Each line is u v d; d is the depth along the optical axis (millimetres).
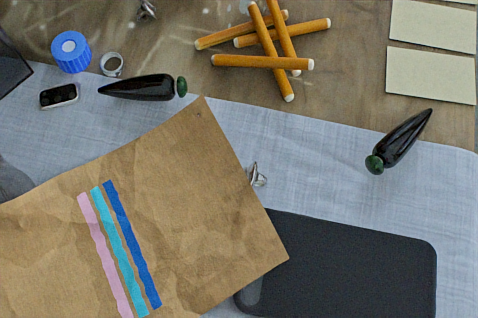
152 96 405
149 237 376
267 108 418
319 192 390
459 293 359
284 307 347
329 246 363
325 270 356
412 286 351
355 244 363
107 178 394
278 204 386
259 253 358
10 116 418
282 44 427
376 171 377
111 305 357
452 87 424
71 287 362
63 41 425
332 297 349
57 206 377
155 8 444
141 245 374
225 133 410
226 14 458
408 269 356
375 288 351
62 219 378
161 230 378
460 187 388
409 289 351
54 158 403
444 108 419
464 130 411
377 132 409
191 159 397
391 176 394
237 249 364
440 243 373
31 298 358
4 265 353
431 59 435
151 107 420
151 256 370
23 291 358
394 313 344
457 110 418
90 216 382
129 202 387
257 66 418
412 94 422
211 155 394
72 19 457
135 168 397
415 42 442
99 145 407
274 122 413
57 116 417
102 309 356
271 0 435
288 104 421
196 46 435
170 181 393
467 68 431
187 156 398
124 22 455
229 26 452
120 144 407
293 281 353
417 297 349
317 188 391
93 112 418
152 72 435
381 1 462
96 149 405
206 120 394
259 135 409
